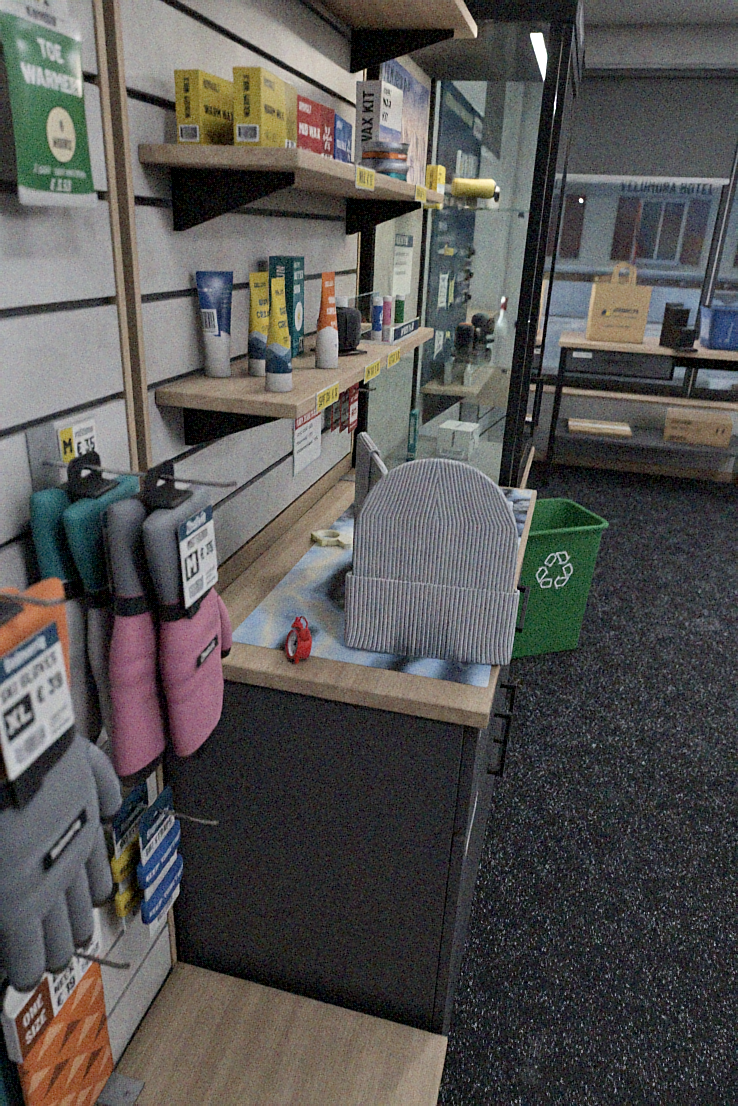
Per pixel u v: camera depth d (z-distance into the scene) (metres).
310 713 0.985
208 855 1.130
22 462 0.702
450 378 2.643
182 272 0.932
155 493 0.697
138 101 0.798
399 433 2.241
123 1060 1.065
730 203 4.494
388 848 1.036
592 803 2.036
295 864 1.091
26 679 0.490
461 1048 1.407
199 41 0.896
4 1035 0.740
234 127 0.800
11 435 0.689
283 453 1.359
